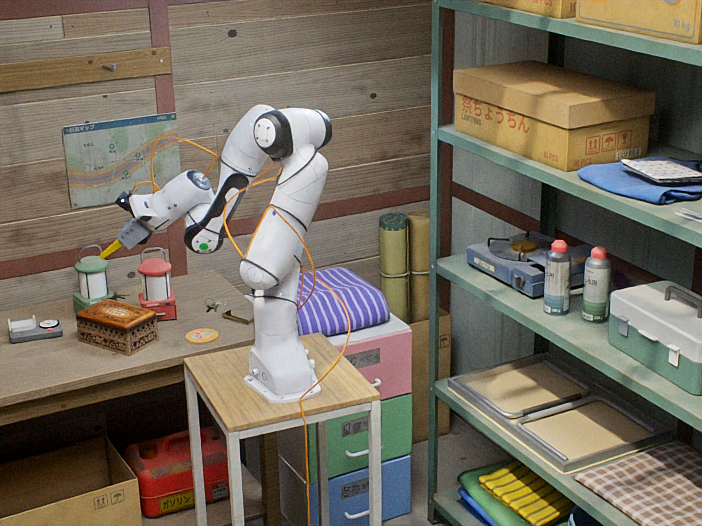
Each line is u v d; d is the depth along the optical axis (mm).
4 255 3415
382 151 3943
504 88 2954
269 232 2715
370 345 3496
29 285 3484
